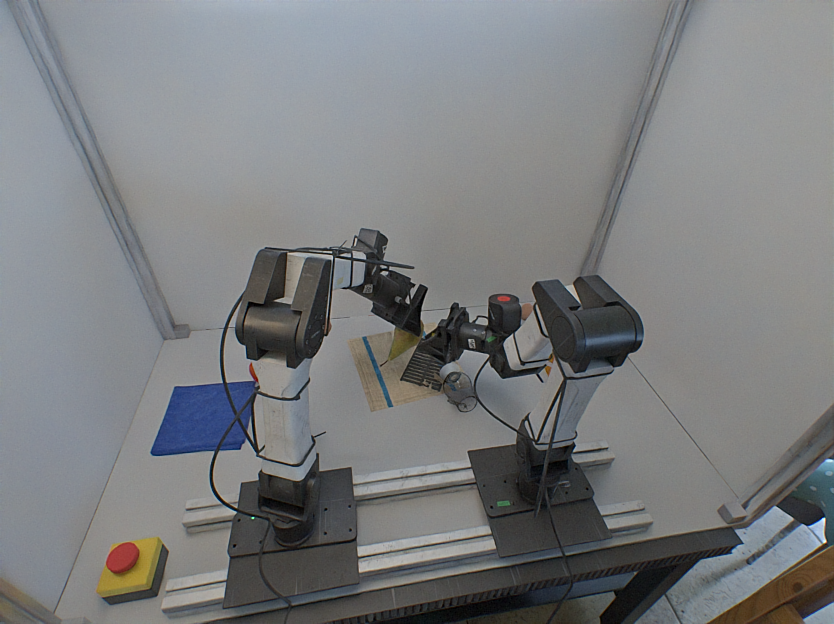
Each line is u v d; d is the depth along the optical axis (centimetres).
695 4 83.9
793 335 70.8
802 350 69.6
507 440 92.0
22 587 60.6
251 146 89.3
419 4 79.2
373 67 84.2
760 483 75.6
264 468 62.3
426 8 79.7
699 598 134.3
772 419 75.6
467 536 72.5
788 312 71.2
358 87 85.9
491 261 118.2
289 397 55.9
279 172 93.5
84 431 76.7
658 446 92.1
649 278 102.4
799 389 70.6
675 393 97.5
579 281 60.1
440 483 79.7
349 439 90.9
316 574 66.8
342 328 118.0
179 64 78.6
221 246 101.8
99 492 79.6
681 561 78.6
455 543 72.2
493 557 73.3
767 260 73.9
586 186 108.7
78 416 75.5
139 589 65.5
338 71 83.6
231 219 98.2
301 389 57.7
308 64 82.0
